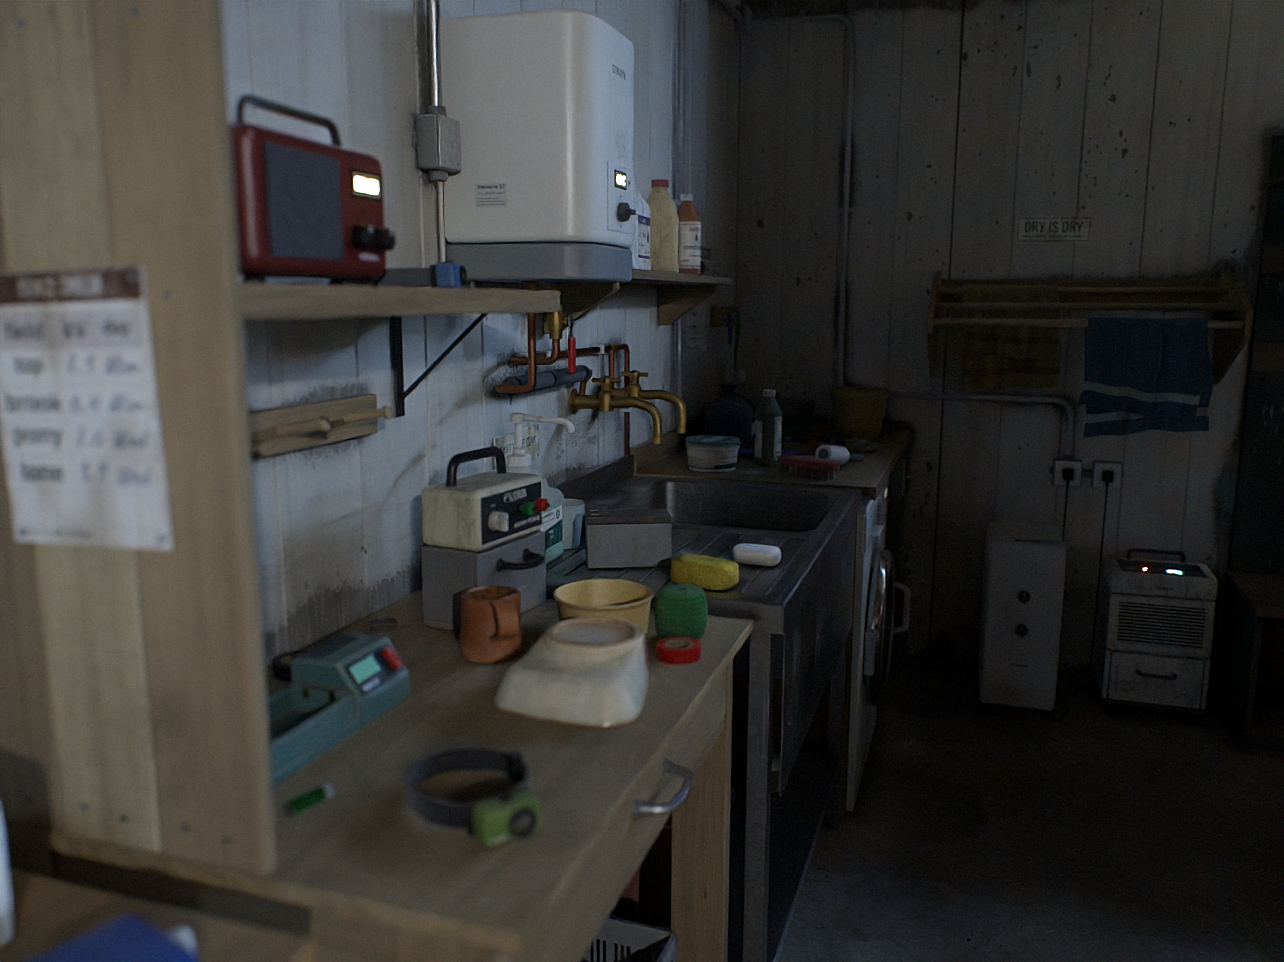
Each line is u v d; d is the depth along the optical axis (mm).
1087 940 2206
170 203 784
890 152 3567
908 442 3708
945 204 3537
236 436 802
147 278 802
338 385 1491
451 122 1671
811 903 2338
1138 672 3321
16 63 809
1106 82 3322
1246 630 3160
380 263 1200
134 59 773
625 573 1787
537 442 2159
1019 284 3484
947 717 3384
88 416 841
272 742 1026
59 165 812
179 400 812
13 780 944
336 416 1455
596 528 1796
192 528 829
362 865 887
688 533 2094
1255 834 2646
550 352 2130
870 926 2253
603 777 1052
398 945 836
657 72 2800
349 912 842
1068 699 3539
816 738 2710
